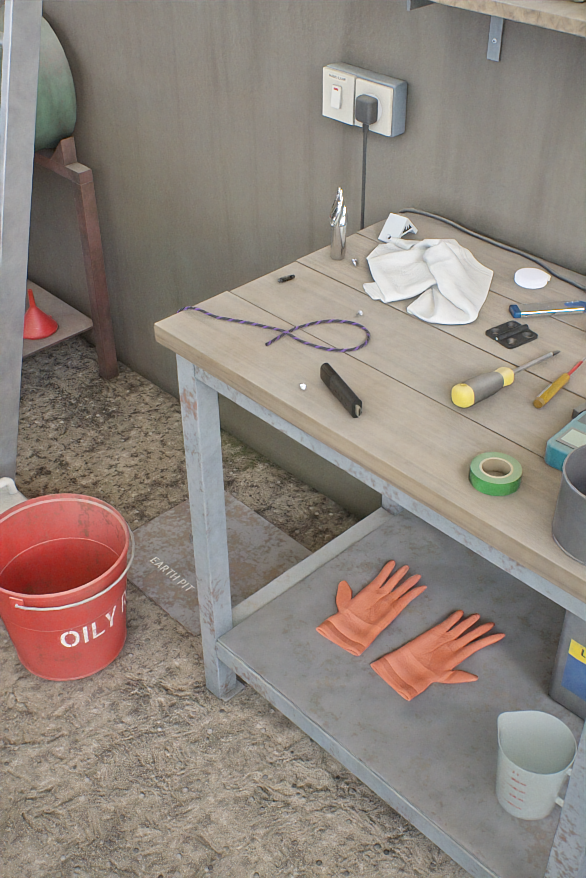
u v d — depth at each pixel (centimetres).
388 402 137.8
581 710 175.5
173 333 152.7
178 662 211.4
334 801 185.1
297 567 208.7
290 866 175.1
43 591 221.5
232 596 225.6
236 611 199.1
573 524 111.1
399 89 177.7
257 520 245.8
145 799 185.7
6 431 222.2
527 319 155.2
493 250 173.6
